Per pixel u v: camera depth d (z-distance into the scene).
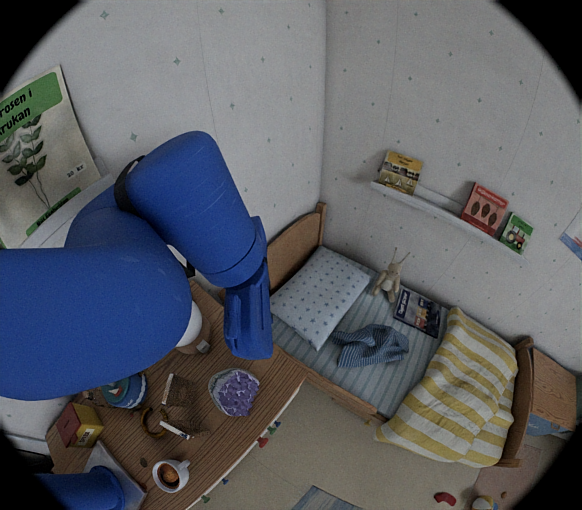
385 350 0.726
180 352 0.387
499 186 0.421
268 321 0.233
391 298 0.913
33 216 0.119
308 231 1.027
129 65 0.156
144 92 0.213
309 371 0.659
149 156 0.095
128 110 0.210
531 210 0.352
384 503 0.430
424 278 0.925
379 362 0.726
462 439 0.373
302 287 0.917
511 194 0.396
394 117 0.551
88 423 0.189
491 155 0.385
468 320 0.741
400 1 0.196
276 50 0.360
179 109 0.291
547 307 0.402
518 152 0.297
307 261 1.147
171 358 0.375
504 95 0.222
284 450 0.718
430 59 0.313
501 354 0.537
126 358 0.056
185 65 0.236
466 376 0.555
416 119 0.503
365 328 0.767
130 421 0.255
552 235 0.305
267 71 0.391
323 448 0.716
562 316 0.326
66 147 0.134
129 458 0.193
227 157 0.465
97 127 0.180
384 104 0.538
